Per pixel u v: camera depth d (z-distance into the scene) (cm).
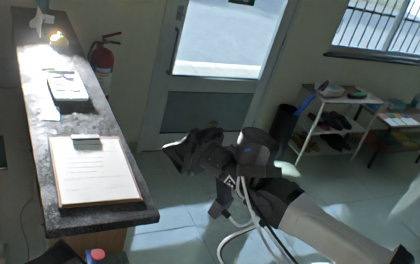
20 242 130.2
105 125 142.9
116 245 110.7
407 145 419.5
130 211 110.0
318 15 318.5
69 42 196.9
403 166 418.7
